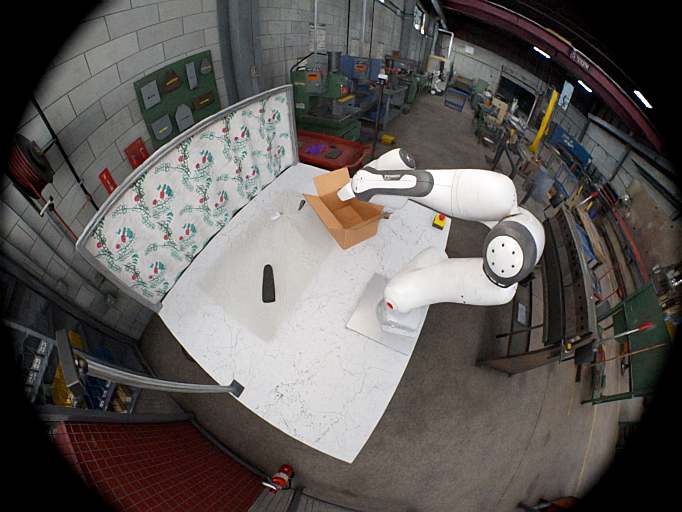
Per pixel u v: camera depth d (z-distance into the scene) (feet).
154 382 0.815
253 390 2.162
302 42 5.496
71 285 1.674
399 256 3.425
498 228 0.853
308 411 2.067
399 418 4.048
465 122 17.119
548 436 2.179
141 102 2.230
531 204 9.529
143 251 2.142
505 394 3.987
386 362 2.469
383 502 2.305
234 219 3.807
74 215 1.595
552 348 2.469
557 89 16.928
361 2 5.563
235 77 4.370
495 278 0.919
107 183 2.414
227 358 2.370
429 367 4.840
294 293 3.000
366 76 7.769
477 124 15.699
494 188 0.937
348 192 2.253
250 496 1.555
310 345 2.583
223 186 3.320
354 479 2.935
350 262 3.334
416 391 4.468
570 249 2.914
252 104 2.868
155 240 2.349
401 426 3.905
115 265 1.675
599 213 12.752
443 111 18.376
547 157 18.109
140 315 4.523
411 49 16.526
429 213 4.048
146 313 4.794
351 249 3.476
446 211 1.307
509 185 0.896
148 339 4.583
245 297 2.917
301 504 2.236
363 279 3.170
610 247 7.744
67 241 1.479
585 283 2.134
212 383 4.275
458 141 13.204
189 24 1.641
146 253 2.208
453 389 4.397
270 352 2.490
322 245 3.501
